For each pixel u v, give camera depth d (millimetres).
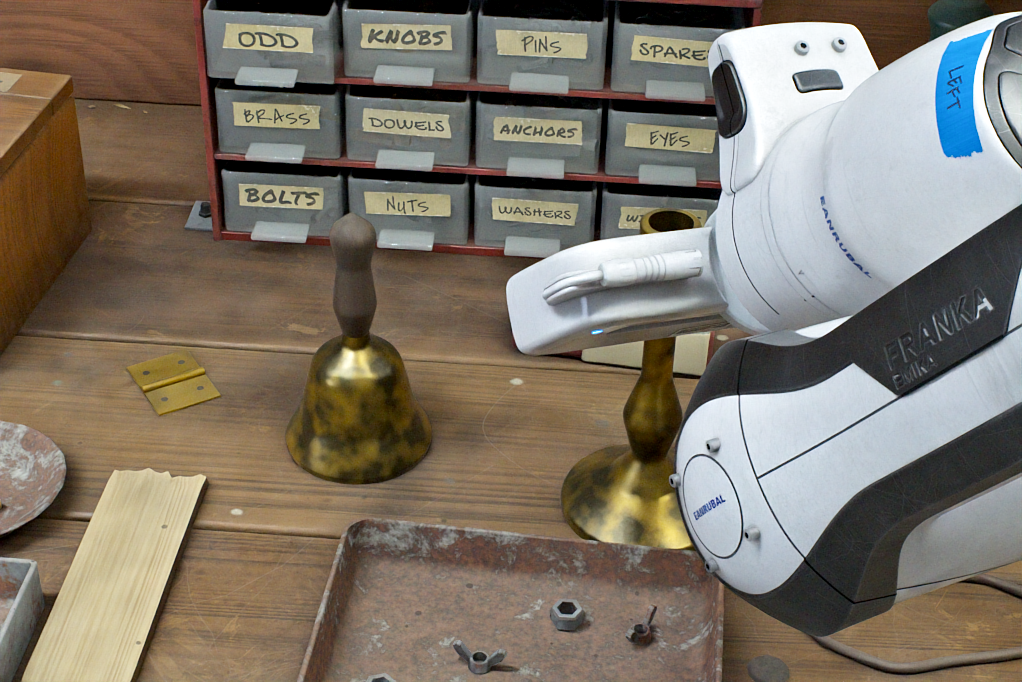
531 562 843
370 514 889
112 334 1018
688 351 986
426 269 1084
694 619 827
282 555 862
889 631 828
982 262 441
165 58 1237
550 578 844
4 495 890
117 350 1004
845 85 674
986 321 440
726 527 538
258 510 890
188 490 888
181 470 915
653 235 699
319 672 780
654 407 849
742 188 659
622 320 690
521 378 991
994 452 449
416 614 826
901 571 526
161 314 1036
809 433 505
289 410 961
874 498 490
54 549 862
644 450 865
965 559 540
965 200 537
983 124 522
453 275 1079
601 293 687
